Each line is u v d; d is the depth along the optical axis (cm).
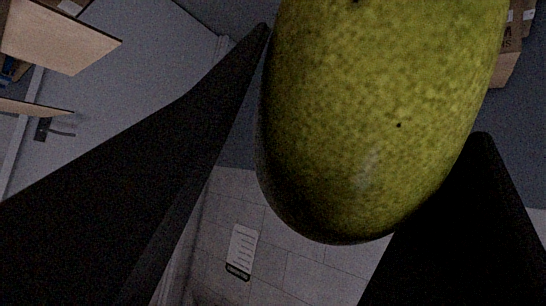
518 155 83.5
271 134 5.5
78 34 23.9
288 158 5.3
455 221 5.8
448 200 6.2
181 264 168.3
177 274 166.3
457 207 5.9
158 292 164.8
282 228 134.1
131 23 141.9
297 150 5.0
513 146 84.7
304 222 5.9
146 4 147.7
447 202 6.2
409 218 5.7
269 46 5.5
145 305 6.5
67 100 121.4
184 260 169.9
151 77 152.6
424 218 6.6
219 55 186.4
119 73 138.6
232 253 151.8
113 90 136.8
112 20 134.4
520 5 72.3
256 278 137.3
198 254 170.9
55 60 32.0
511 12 73.2
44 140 115.3
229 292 146.8
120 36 137.9
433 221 6.4
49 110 46.8
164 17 156.7
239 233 151.9
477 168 5.8
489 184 5.4
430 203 6.6
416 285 6.2
